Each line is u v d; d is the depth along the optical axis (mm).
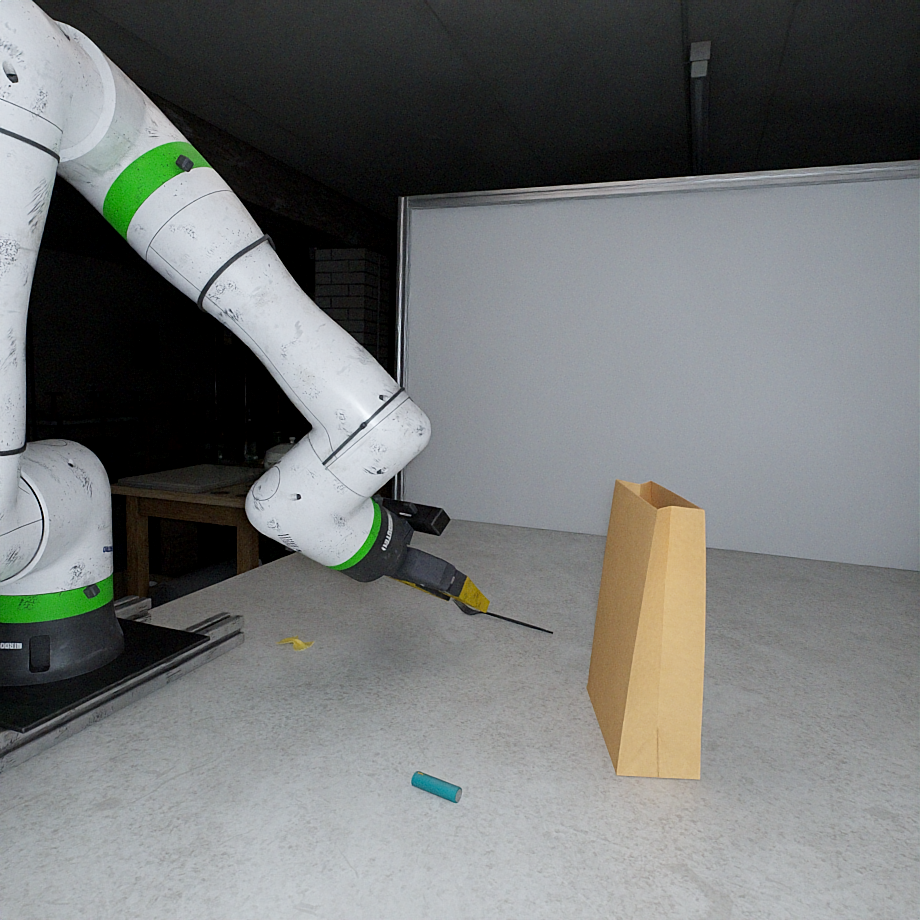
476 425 1800
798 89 2406
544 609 1145
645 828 590
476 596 975
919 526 1462
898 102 2489
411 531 924
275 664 895
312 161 3399
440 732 738
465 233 1760
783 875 540
